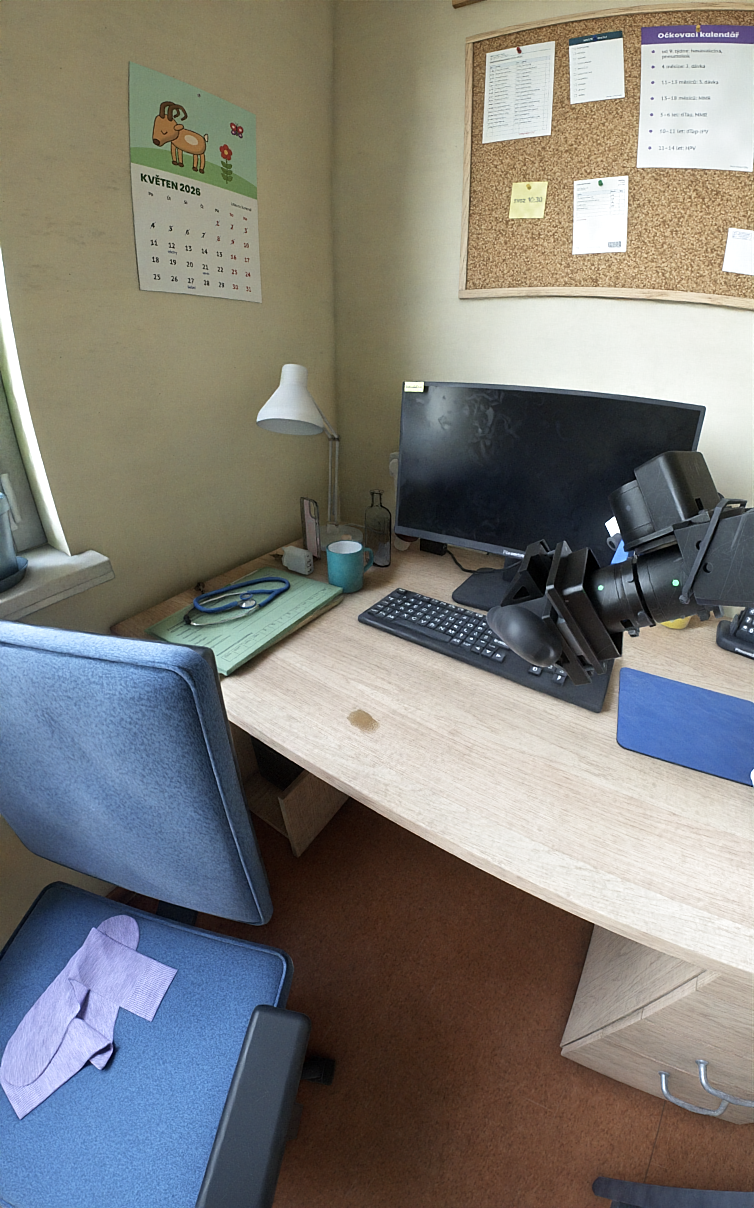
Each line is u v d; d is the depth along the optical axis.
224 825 0.369
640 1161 0.425
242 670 0.632
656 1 0.371
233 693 0.585
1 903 0.631
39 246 0.458
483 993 0.757
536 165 0.638
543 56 0.517
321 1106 0.563
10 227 0.414
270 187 0.740
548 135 0.598
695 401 0.695
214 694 0.319
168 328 0.686
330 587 0.843
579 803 0.425
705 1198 0.214
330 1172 0.458
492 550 0.808
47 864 0.719
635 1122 0.491
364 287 0.958
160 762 0.331
